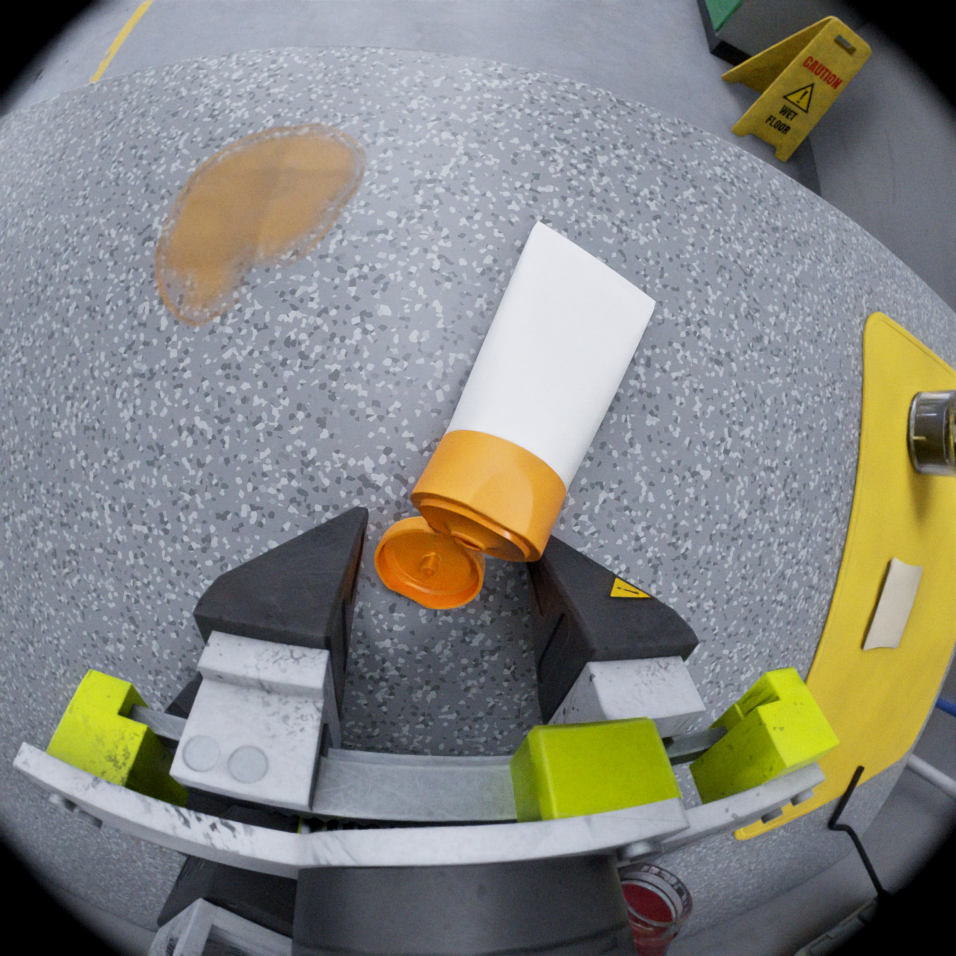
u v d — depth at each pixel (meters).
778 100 0.874
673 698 0.067
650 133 0.141
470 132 0.133
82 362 0.119
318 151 0.126
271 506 0.134
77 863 0.126
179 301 0.124
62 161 0.106
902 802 0.278
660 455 0.151
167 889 0.136
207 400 0.129
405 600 0.142
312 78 0.122
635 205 0.143
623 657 0.075
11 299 0.109
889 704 0.195
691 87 1.056
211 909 0.070
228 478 0.132
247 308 0.128
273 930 0.077
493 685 0.149
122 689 0.058
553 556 0.109
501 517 0.088
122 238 0.117
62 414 0.119
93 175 0.111
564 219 0.140
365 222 0.131
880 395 0.166
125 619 0.128
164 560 0.130
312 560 0.087
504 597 0.147
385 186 0.131
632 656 0.075
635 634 0.076
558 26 0.978
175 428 0.128
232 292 0.127
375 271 0.133
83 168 0.109
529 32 0.969
